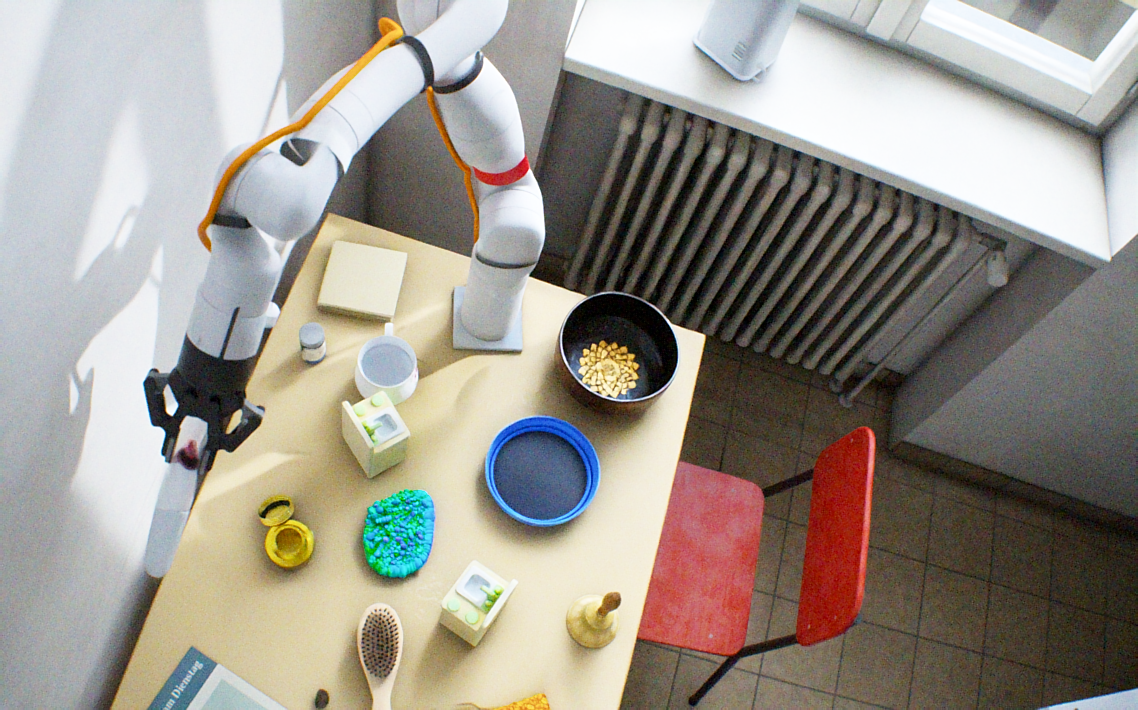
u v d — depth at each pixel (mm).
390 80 950
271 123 1370
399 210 2225
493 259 1427
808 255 2072
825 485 1734
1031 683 2337
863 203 1897
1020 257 2089
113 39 832
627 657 1455
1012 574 2473
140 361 1163
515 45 1704
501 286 1492
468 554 1485
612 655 1452
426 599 1442
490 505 1528
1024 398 2196
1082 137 1862
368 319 1636
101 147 884
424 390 1596
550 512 1536
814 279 2135
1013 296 2103
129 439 1201
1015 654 2367
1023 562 2495
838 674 2268
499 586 1371
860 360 2352
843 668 2277
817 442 2550
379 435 1456
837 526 1641
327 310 1625
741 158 1888
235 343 942
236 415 1517
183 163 1101
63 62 760
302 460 1505
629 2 1772
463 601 1357
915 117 1778
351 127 924
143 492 1312
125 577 1329
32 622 1033
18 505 928
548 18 1631
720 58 1715
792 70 1769
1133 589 2517
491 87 1168
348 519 1476
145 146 982
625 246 2217
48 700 1137
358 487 1502
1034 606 2440
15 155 736
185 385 987
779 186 1918
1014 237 2042
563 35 1656
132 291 1073
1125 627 2458
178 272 1200
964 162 1749
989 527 2526
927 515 2509
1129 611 2483
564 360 1562
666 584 1828
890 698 2260
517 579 1481
